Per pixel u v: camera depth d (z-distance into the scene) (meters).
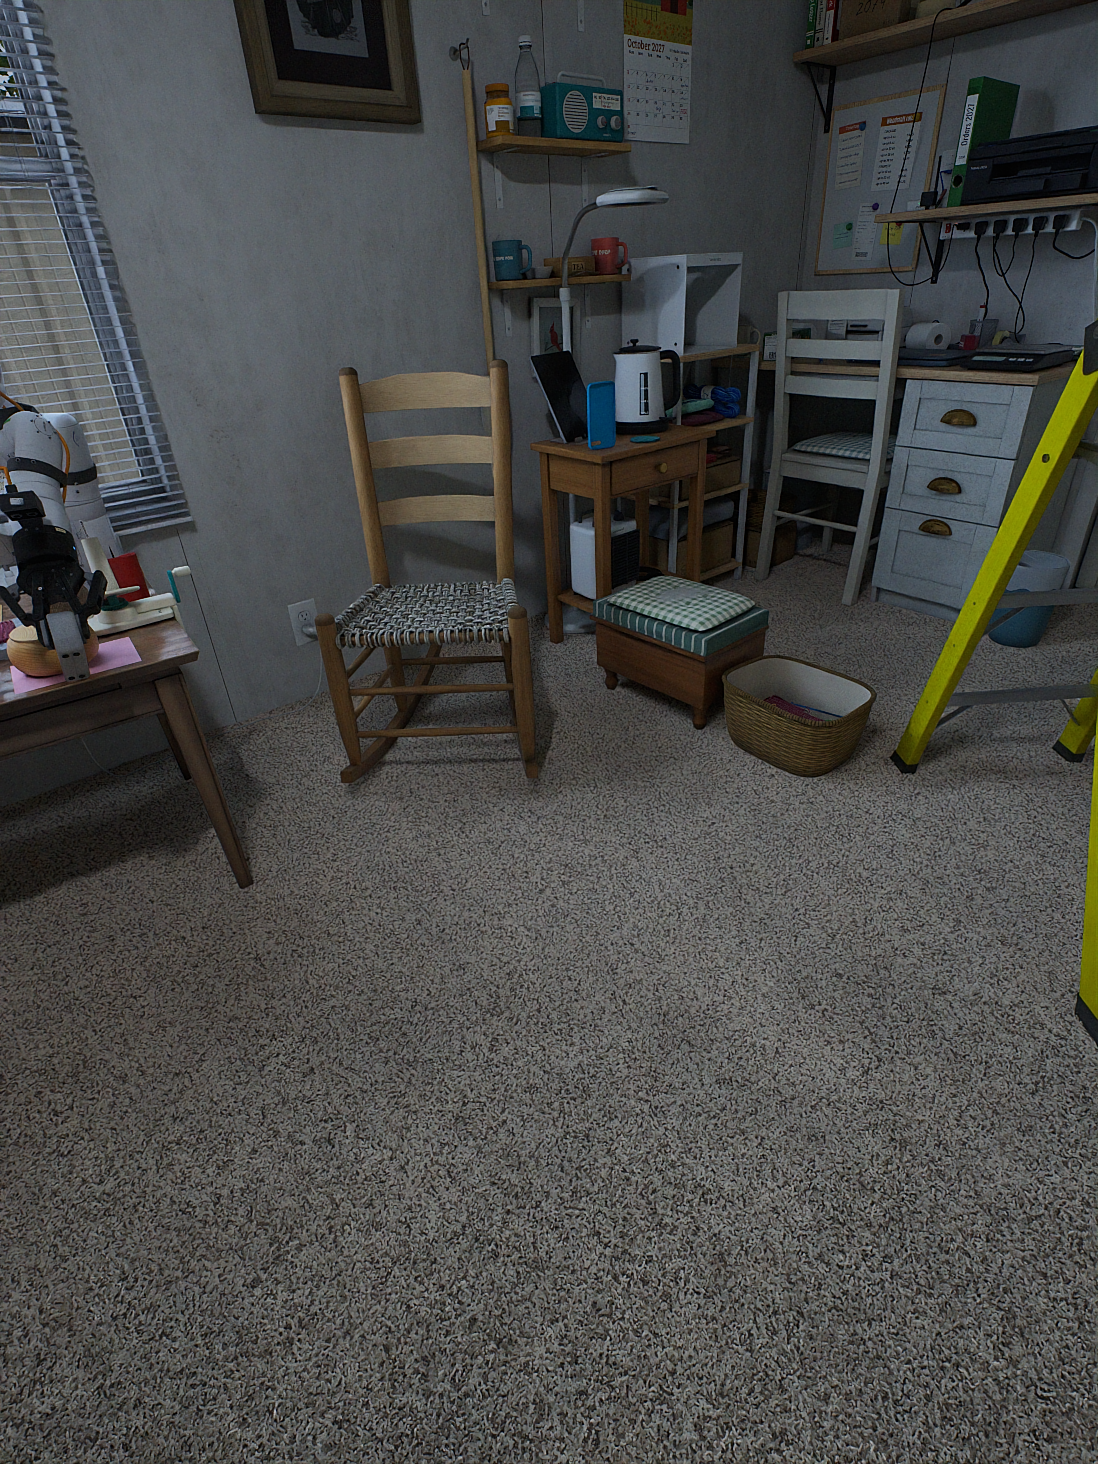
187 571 1.392
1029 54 2.178
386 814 1.709
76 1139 1.081
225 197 1.650
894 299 2.132
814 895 1.429
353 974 1.321
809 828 1.593
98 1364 0.850
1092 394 1.155
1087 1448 0.752
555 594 2.368
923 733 1.665
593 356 2.429
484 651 2.436
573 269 2.173
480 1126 1.071
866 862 1.505
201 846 1.641
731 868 1.503
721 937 1.351
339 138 1.748
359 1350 0.852
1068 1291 0.866
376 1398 0.815
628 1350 0.840
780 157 2.624
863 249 2.697
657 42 2.163
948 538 2.330
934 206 2.311
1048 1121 1.041
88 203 1.507
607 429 2.028
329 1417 0.803
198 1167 1.044
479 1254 0.929
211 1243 0.952
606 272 2.234
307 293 1.825
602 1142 1.042
